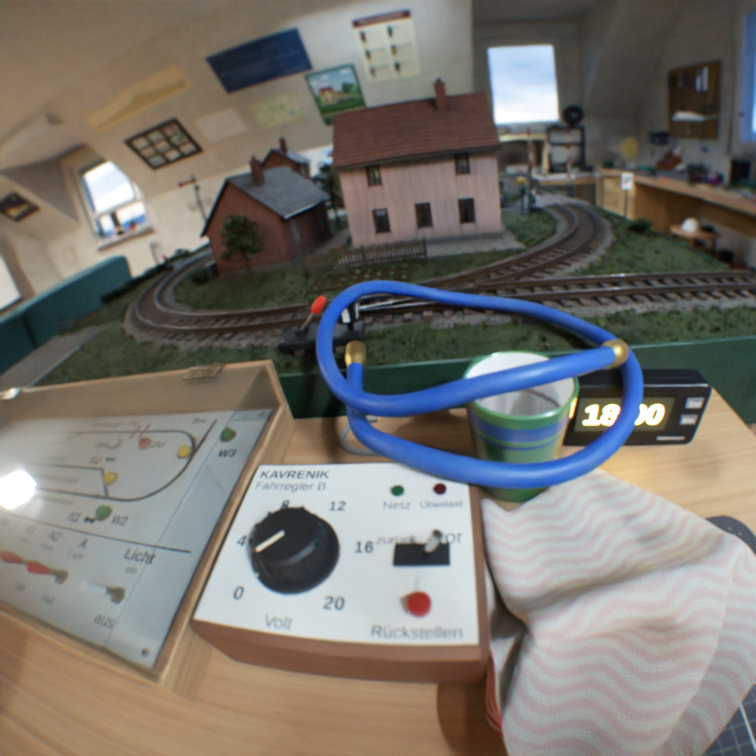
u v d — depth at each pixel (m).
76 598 0.200
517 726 0.141
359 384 0.342
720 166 1.841
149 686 0.166
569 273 0.521
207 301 0.716
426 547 0.176
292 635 0.156
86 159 3.476
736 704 0.109
